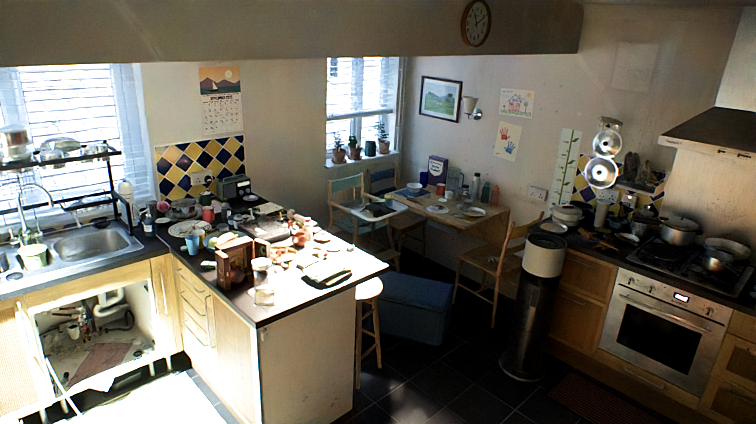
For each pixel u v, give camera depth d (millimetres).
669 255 2813
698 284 2597
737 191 2830
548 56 3507
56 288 2375
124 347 2964
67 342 2986
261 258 2288
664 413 2895
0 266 2358
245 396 2411
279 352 2285
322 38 1844
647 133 3135
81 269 2443
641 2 2734
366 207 3725
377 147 4745
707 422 2722
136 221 2956
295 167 3953
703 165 2931
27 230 2622
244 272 2476
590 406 2943
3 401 2353
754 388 2465
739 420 2553
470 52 2509
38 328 2900
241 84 3403
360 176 4140
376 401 2916
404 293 3494
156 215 3094
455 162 4351
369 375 3126
